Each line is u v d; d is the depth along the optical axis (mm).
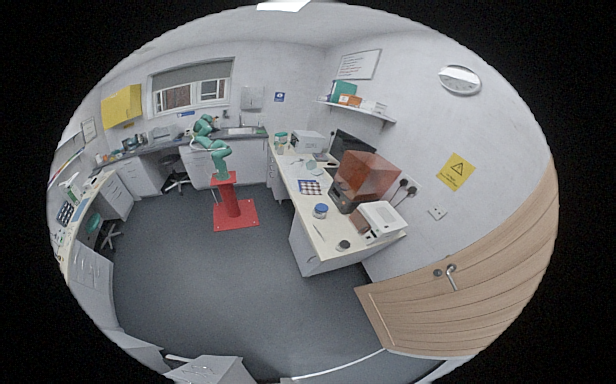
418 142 628
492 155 262
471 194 415
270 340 687
